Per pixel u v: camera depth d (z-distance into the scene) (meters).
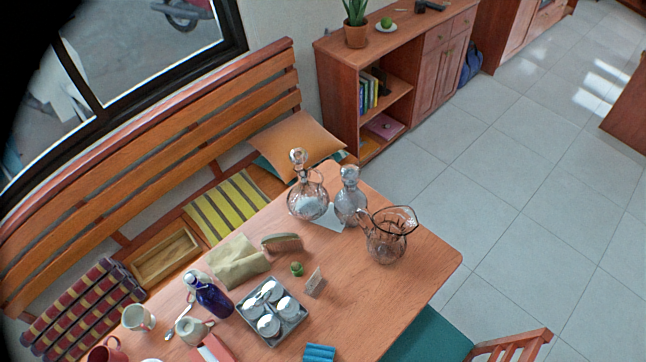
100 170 1.168
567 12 3.512
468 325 1.774
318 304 1.051
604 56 3.208
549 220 2.117
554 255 1.988
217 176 1.691
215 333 1.001
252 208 1.504
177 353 0.968
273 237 1.047
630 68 3.129
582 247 2.018
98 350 0.893
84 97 1.029
